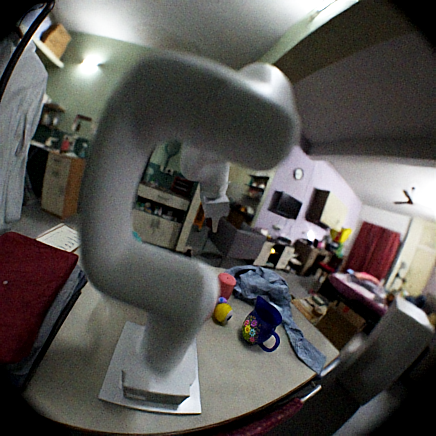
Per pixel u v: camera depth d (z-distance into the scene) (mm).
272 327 320
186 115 96
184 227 2029
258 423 153
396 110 870
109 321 256
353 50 463
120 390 123
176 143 2107
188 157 263
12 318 76
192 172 300
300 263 3060
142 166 135
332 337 666
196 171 298
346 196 3874
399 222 2968
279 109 97
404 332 399
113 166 97
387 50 433
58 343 136
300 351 337
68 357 127
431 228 1857
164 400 128
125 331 245
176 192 2226
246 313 491
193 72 81
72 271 261
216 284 164
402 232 2805
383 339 508
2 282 102
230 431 135
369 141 1619
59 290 204
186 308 136
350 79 984
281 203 2824
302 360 303
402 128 988
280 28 840
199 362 253
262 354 317
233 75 90
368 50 564
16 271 143
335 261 2919
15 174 270
